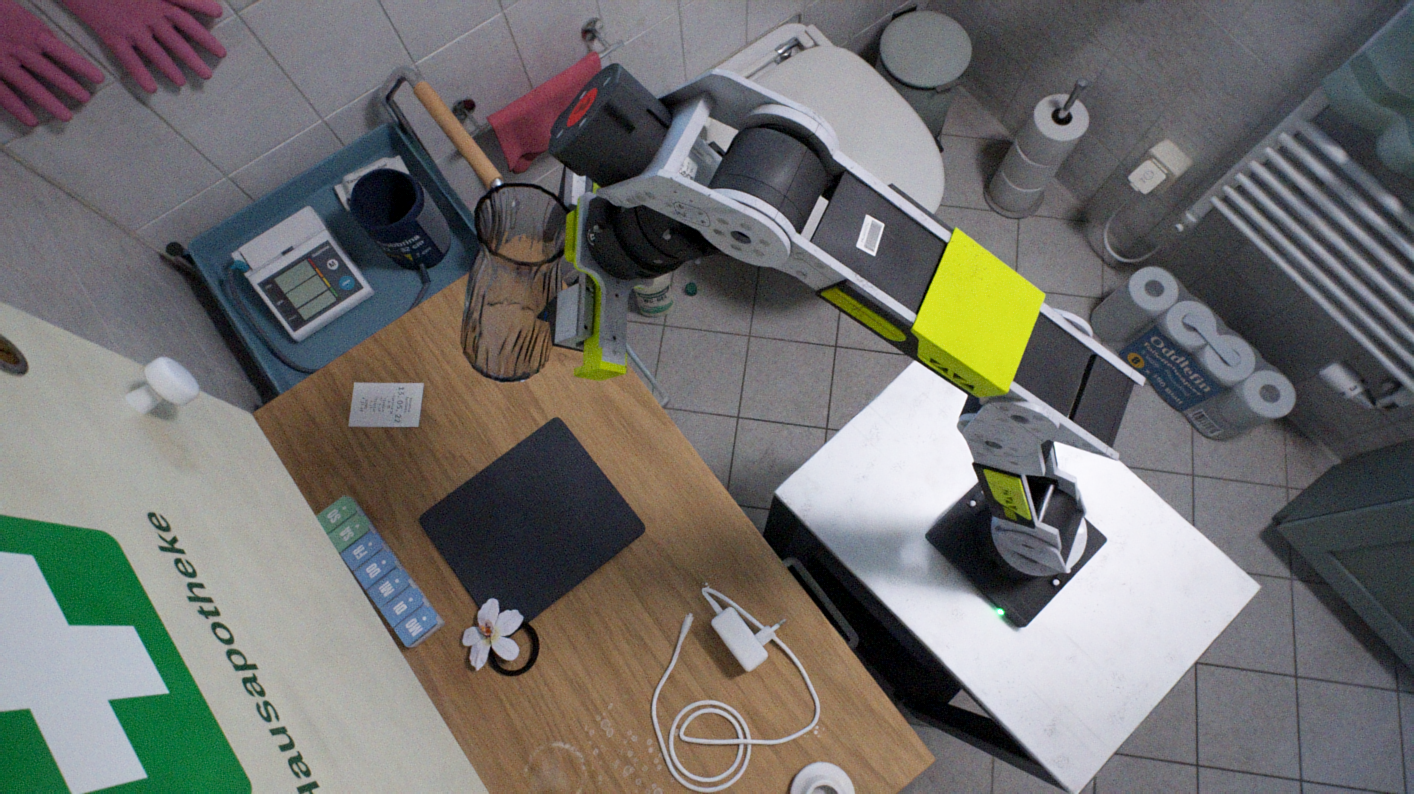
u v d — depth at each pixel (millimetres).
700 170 464
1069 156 1896
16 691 245
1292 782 1616
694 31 1494
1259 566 1731
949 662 866
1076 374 489
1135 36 1546
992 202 1968
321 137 1159
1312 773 1619
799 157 408
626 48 1414
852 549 900
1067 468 921
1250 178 1436
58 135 926
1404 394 1444
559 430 957
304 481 949
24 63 828
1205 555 892
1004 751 983
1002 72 1908
